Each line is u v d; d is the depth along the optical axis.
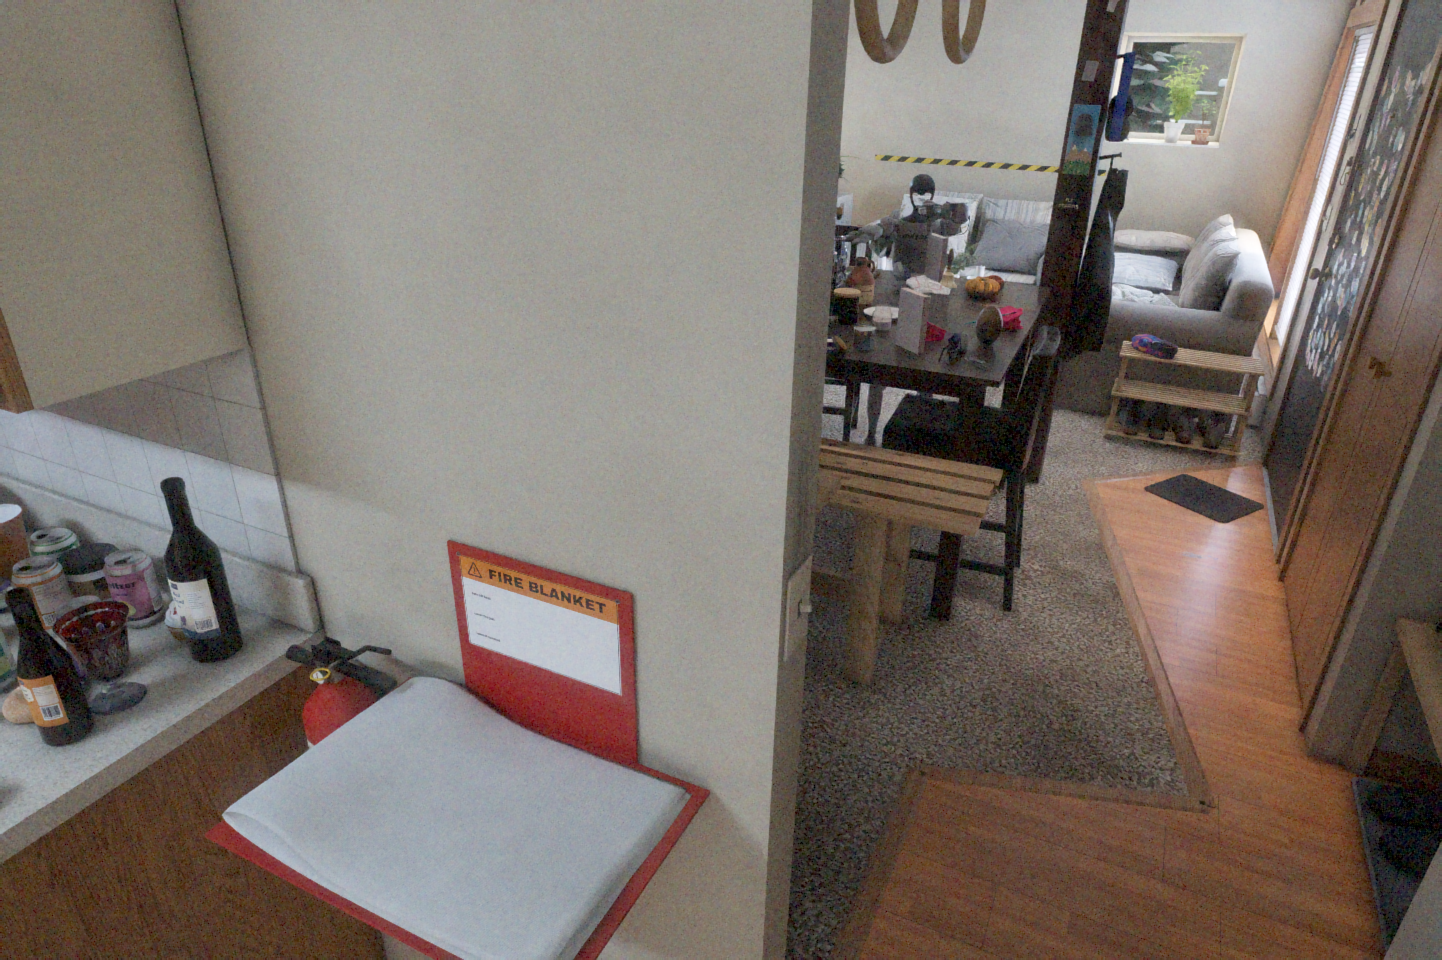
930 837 2.261
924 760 2.512
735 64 0.823
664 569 1.095
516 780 1.201
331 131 1.066
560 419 1.078
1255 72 5.313
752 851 1.218
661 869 1.321
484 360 1.096
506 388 1.097
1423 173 2.710
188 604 1.333
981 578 3.401
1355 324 3.121
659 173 0.898
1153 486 4.147
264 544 1.444
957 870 2.170
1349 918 2.066
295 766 1.174
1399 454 2.279
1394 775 2.457
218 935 1.427
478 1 0.915
